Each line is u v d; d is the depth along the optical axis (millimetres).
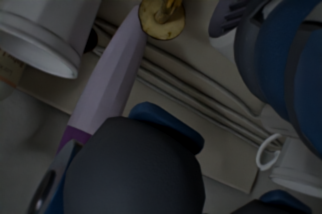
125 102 248
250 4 59
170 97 488
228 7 168
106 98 232
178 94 473
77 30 227
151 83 473
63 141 229
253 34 54
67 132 230
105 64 239
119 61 239
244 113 434
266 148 586
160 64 380
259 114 378
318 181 319
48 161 425
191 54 317
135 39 247
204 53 303
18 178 404
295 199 57
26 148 410
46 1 207
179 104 504
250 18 55
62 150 55
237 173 567
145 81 465
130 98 462
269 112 324
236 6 161
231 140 558
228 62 300
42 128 421
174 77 399
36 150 417
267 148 583
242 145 572
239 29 59
